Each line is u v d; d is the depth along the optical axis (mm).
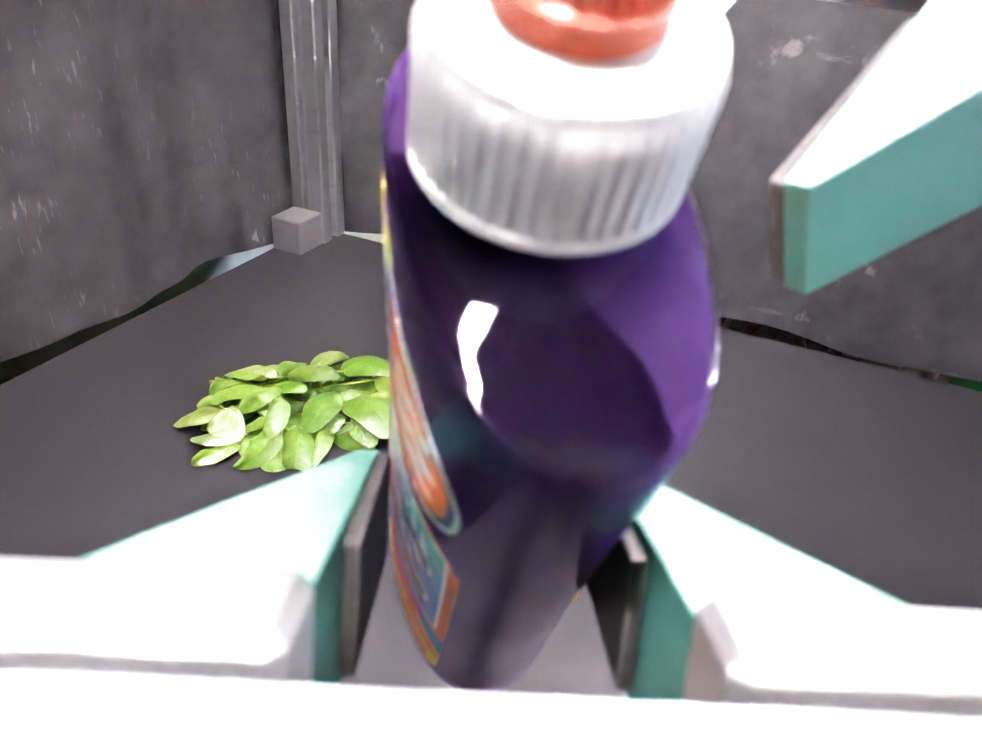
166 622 56
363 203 840
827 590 78
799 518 491
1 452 489
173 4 638
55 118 552
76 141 570
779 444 561
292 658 58
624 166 58
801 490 516
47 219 573
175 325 647
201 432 523
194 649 55
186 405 548
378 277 759
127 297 654
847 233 92
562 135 55
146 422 528
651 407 65
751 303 725
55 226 580
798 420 591
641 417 64
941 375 1875
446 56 56
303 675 63
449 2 59
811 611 65
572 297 67
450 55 56
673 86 57
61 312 607
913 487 528
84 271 613
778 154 653
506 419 63
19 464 481
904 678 57
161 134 655
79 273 610
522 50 57
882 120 85
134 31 600
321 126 759
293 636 58
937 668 58
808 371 659
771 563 84
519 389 63
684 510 100
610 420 64
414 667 374
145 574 63
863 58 594
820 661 58
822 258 94
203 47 673
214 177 732
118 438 510
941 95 84
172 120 671
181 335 633
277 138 771
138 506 456
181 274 720
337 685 90
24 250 564
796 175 85
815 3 591
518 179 59
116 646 55
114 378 571
